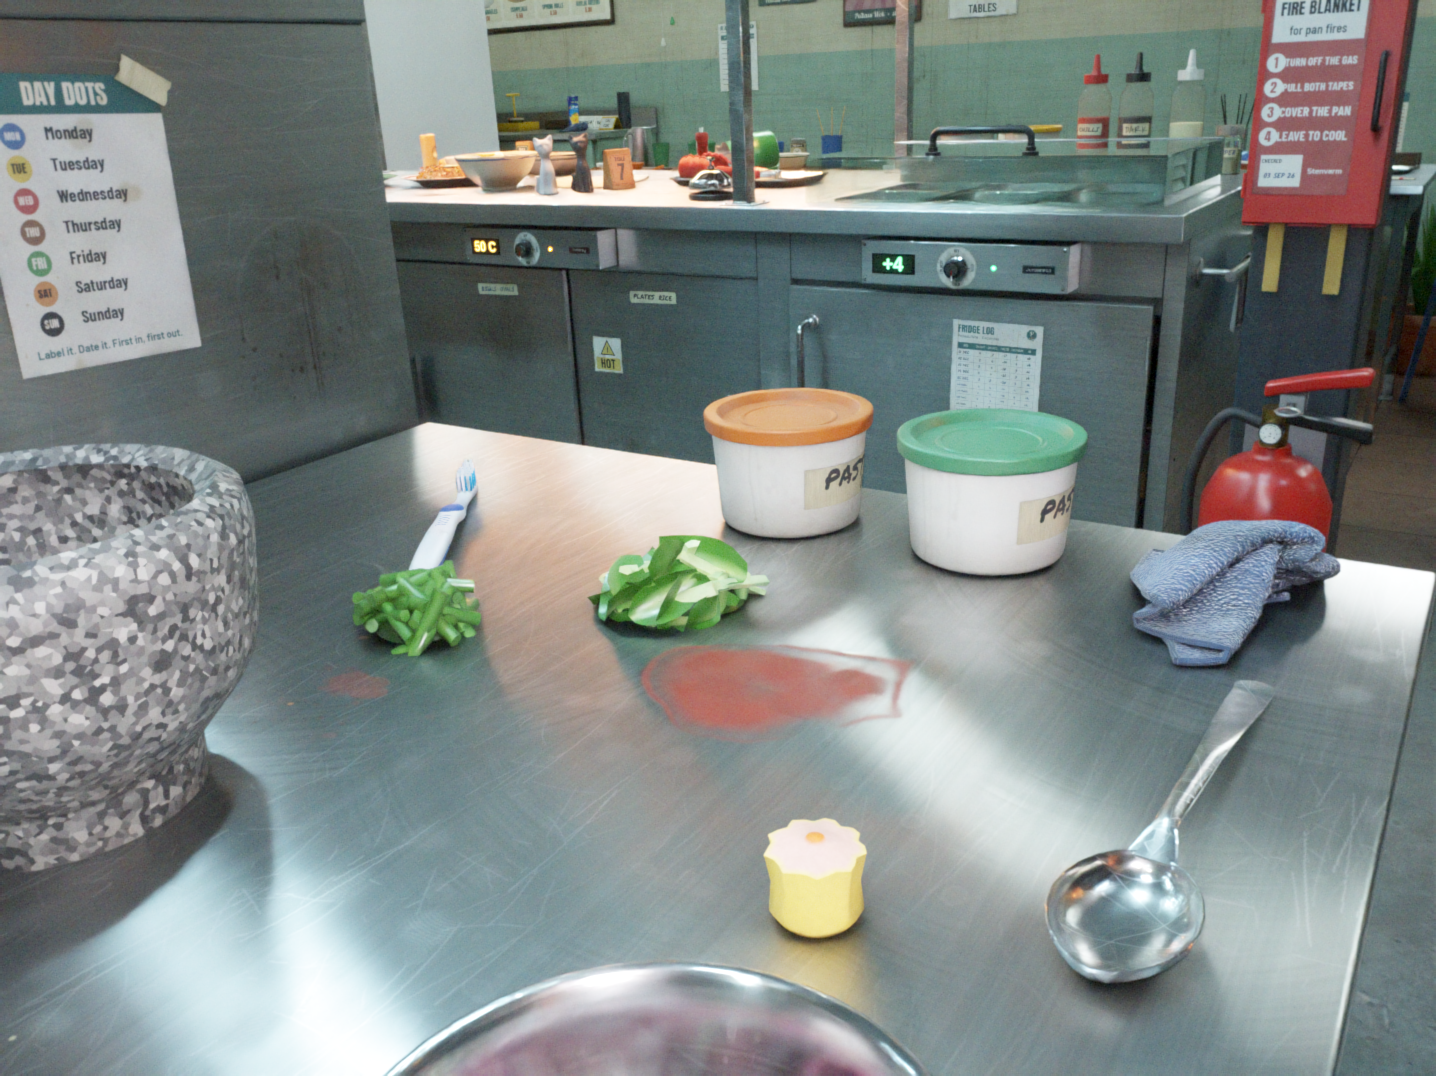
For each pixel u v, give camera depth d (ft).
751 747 1.572
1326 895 1.245
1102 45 15.625
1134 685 1.684
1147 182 6.768
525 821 1.436
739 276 7.098
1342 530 9.669
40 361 2.357
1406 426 12.253
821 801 1.448
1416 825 5.956
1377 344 11.422
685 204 6.879
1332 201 4.708
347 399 3.012
